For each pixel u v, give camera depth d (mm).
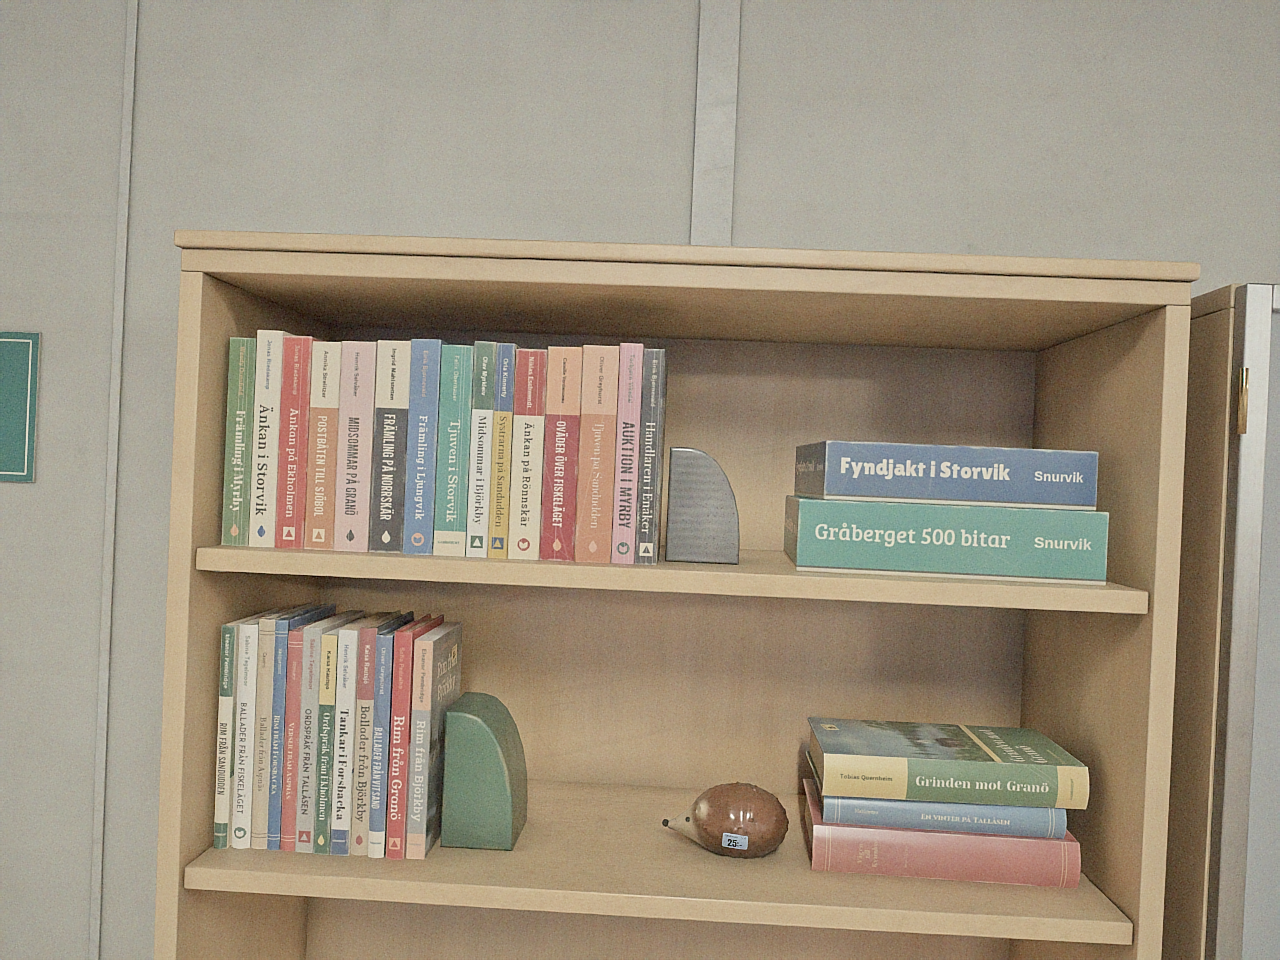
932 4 1158
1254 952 809
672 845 966
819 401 1146
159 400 1196
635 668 1154
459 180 1181
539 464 890
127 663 1198
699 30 1165
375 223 1185
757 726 1149
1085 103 1151
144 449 1197
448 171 1182
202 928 907
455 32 1181
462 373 892
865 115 1161
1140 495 858
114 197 1199
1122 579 886
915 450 893
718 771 1151
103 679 1194
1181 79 1146
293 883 860
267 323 994
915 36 1159
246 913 1000
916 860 905
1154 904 824
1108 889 886
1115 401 917
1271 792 809
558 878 876
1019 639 1136
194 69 1194
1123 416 898
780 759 1148
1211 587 834
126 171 1193
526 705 1160
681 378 1152
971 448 893
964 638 1139
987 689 1138
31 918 1203
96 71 1199
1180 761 872
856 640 1144
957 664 1139
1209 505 843
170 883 859
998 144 1155
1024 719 1123
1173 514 824
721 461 1150
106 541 1194
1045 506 894
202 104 1194
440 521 892
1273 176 1142
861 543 879
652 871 900
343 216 1187
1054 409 1071
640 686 1154
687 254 834
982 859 900
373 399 896
